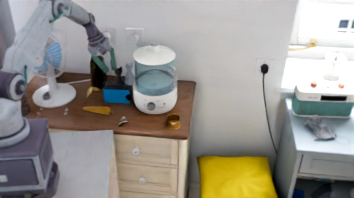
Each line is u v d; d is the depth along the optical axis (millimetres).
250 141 2012
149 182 1676
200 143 2059
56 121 1542
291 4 1599
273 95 1846
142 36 1747
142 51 1518
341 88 1638
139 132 1495
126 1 1674
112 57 1546
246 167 1819
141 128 1511
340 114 1669
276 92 1835
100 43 1476
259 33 1684
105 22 1740
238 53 1747
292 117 1688
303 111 1669
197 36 1725
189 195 2258
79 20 1366
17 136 1070
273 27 1662
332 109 1657
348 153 1494
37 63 1513
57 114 1583
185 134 1484
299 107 1661
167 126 1519
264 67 1733
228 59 1769
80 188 1228
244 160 1872
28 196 1134
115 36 1763
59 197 1196
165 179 1655
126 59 1831
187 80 1855
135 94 1571
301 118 1683
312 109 1661
